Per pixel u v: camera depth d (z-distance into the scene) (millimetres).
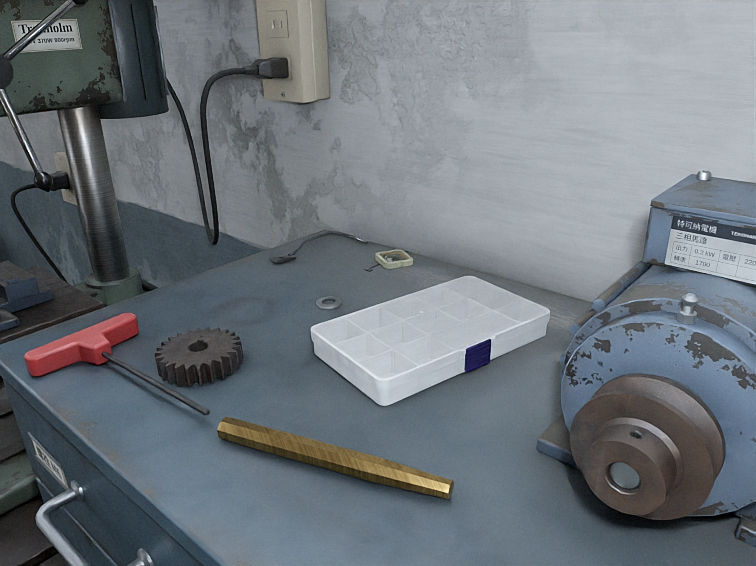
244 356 475
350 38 659
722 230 277
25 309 703
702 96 453
